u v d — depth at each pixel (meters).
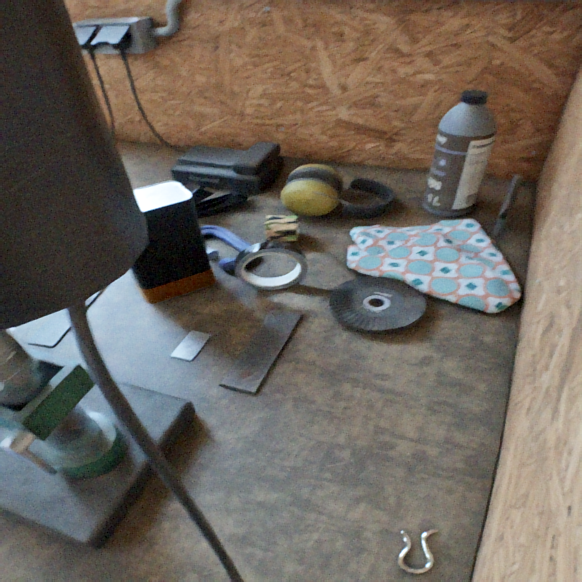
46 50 0.129
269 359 0.622
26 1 0.119
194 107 1.067
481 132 0.727
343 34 0.837
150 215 0.607
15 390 0.352
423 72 0.848
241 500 0.486
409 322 0.643
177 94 1.054
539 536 0.292
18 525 0.470
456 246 0.741
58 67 0.136
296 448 0.528
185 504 0.248
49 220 0.152
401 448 0.522
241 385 0.592
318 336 0.655
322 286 0.736
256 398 0.582
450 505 0.469
